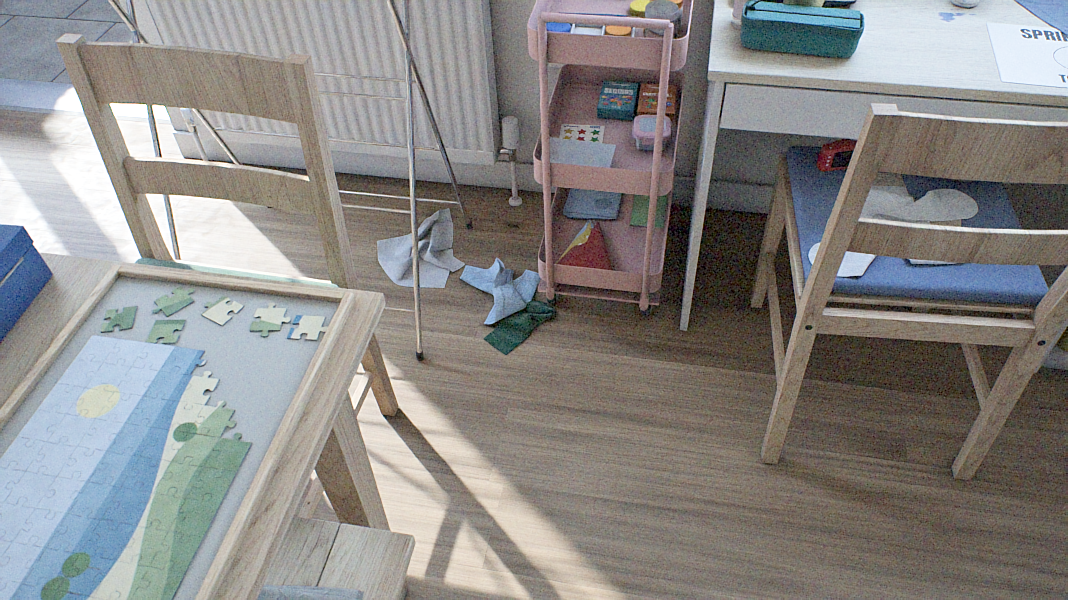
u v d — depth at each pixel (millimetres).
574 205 2125
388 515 1662
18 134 2658
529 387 1876
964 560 1556
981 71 1416
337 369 967
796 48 1460
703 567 1563
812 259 1452
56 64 2962
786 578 1543
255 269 2179
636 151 1806
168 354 980
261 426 905
